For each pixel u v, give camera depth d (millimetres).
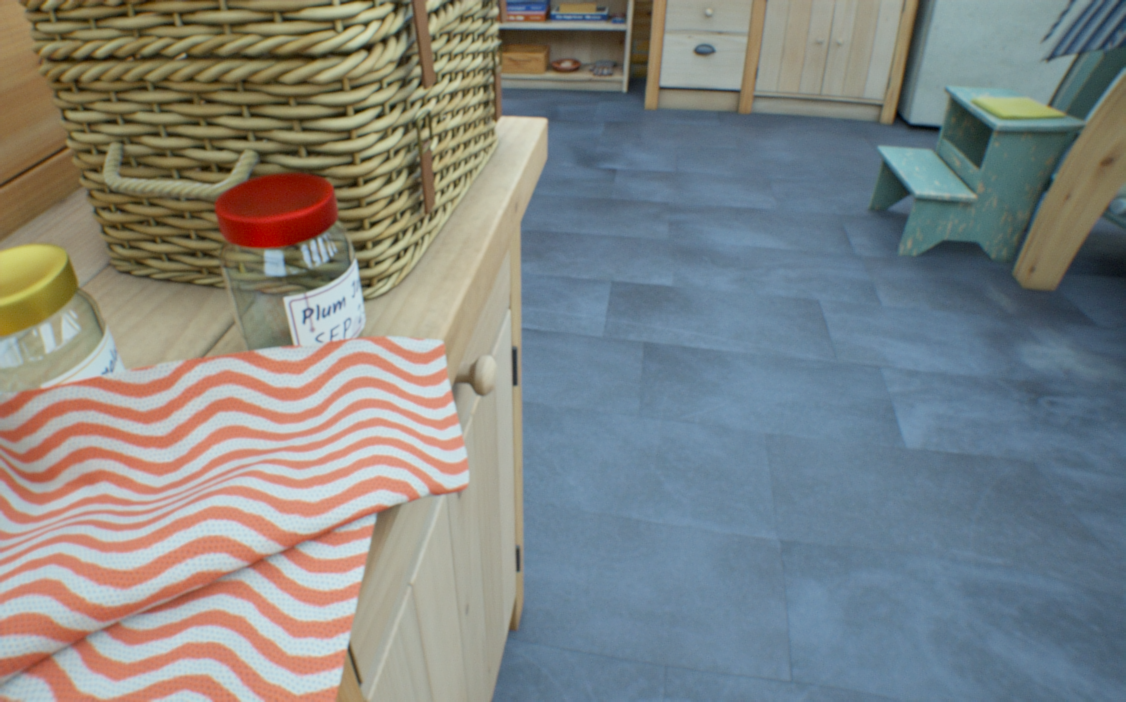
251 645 252
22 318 280
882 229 2366
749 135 3171
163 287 481
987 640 1115
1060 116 1931
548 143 3183
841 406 1628
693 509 1396
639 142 3146
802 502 1394
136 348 420
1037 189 2007
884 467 1455
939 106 3088
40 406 294
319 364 366
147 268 491
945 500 1362
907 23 3004
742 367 1769
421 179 459
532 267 2236
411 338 392
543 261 2266
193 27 371
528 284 2148
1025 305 1939
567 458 1527
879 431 1549
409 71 428
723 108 3464
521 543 1121
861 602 1185
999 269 2115
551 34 3982
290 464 315
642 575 1272
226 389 345
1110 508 1341
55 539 274
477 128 603
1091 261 2135
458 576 668
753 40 3231
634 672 1112
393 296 459
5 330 277
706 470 1482
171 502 296
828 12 3076
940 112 3101
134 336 431
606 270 2202
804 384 1703
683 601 1221
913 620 1145
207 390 341
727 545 1318
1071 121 1899
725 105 3454
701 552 1308
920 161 2276
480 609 806
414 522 502
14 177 583
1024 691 1061
